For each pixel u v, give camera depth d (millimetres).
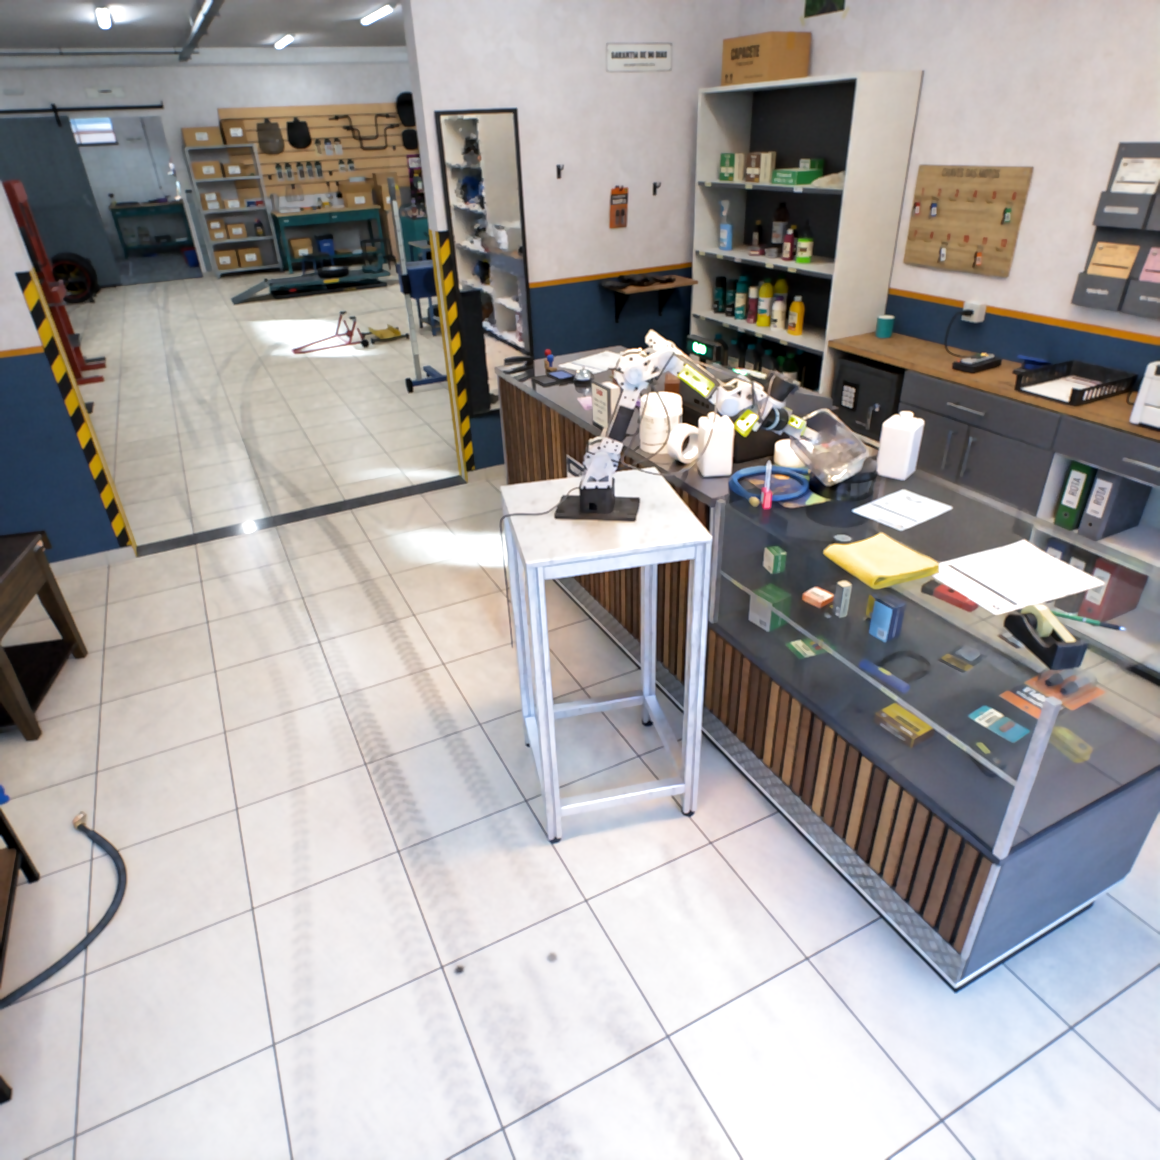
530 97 3820
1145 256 2695
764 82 3605
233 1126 1643
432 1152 1585
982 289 3272
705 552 1863
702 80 4166
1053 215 2937
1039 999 1803
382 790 2468
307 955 1980
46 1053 1793
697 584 1904
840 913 2019
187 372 7132
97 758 2658
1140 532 2863
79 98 10661
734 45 3777
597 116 4003
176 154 11409
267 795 2471
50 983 1943
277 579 3687
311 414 5881
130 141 14335
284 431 5564
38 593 2985
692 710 2108
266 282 10357
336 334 7958
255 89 11488
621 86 3991
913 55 3278
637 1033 1775
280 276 11964
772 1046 1737
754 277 4518
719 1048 1738
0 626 2622
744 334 4643
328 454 5120
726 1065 1706
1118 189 2700
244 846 2295
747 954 1931
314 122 11978
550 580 3569
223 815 2405
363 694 2898
